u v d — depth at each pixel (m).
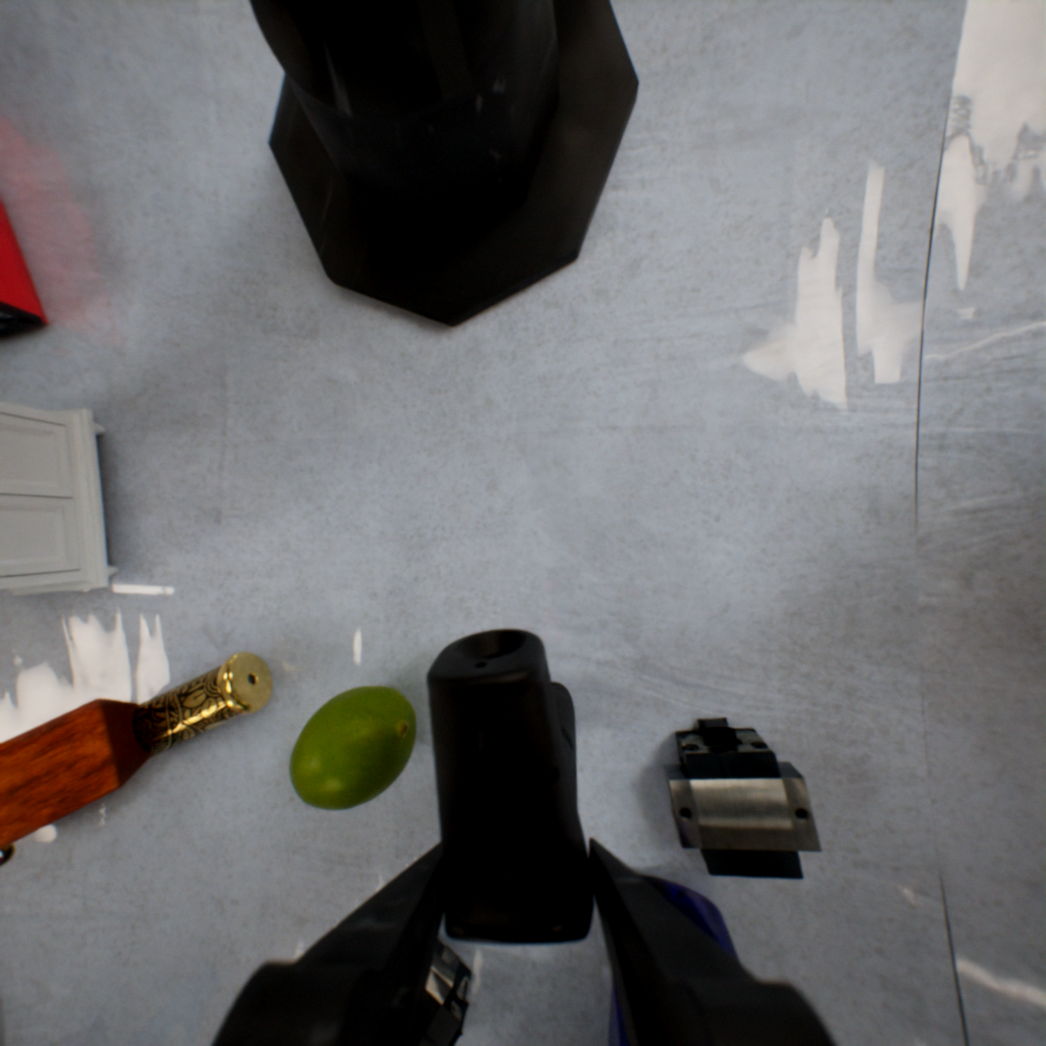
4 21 0.322
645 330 0.260
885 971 0.243
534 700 0.115
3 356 0.327
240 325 0.301
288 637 0.296
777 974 0.250
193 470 0.307
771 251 0.250
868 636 0.242
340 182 0.279
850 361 0.244
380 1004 0.093
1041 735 0.233
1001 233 0.235
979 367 0.235
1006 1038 0.236
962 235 0.236
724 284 0.254
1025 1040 0.235
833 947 0.246
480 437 0.275
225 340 0.303
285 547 0.296
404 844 0.283
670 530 0.257
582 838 0.138
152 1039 0.306
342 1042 0.078
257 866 0.298
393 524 0.284
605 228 0.264
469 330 0.277
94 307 0.317
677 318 0.257
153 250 0.310
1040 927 0.234
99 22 0.313
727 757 0.229
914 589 0.237
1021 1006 0.235
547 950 0.269
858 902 0.244
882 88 0.243
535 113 0.234
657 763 0.259
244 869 0.299
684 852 0.257
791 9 0.250
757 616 0.250
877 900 0.243
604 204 0.264
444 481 0.279
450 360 0.279
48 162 0.320
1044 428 0.232
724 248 0.254
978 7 0.238
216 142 0.302
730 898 0.253
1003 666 0.234
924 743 0.237
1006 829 0.235
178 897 0.306
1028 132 0.235
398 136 0.205
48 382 0.322
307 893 0.292
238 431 0.301
